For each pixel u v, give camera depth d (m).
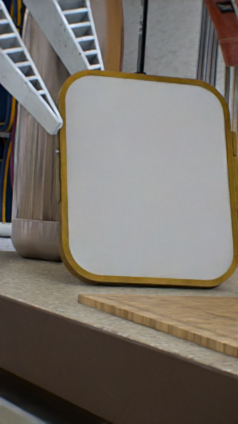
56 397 0.640
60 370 0.576
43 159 0.916
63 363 0.573
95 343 0.541
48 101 0.765
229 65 1.488
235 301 0.655
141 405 0.498
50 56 0.913
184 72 1.834
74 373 0.561
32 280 0.753
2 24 0.779
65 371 0.571
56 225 0.915
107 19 0.921
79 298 0.640
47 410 0.604
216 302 0.644
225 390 0.438
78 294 0.641
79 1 0.824
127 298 0.636
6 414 0.617
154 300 0.634
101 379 0.534
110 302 0.611
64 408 0.612
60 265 0.887
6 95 2.362
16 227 0.934
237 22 1.451
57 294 0.676
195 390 0.458
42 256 0.923
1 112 2.359
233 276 0.884
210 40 1.607
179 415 0.468
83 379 0.552
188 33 1.828
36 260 0.922
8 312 0.643
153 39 1.933
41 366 0.598
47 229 0.916
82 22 0.825
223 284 0.810
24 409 0.603
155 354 0.488
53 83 0.913
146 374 0.495
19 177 0.932
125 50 2.026
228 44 1.480
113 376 0.523
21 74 0.764
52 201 0.915
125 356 0.513
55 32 0.813
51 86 0.913
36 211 0.919
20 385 0.669
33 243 0.921
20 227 0.929
